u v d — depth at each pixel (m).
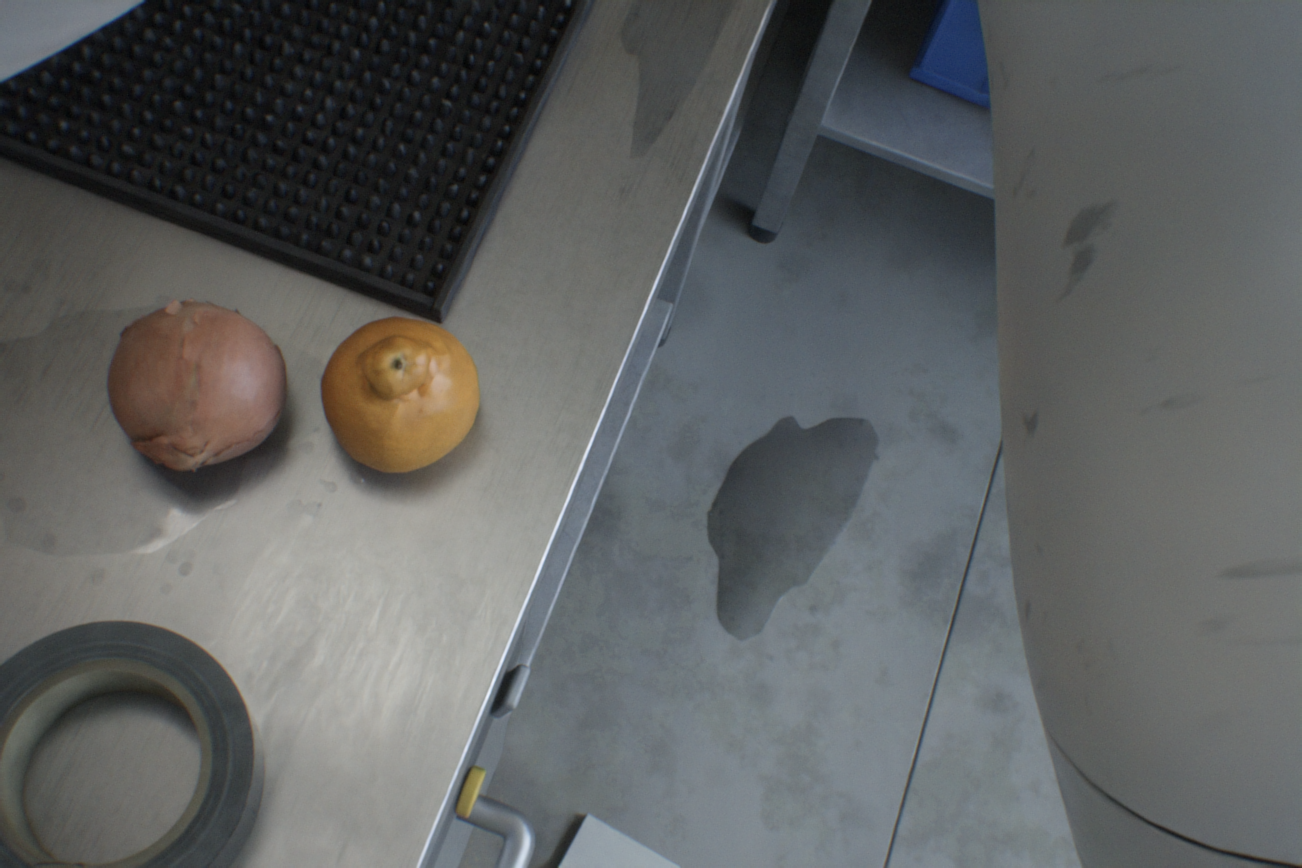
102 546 0.658
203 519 0.669
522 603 0.672
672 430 1.703
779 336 1.769
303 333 0.711
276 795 0.626
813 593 1.646
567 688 1.570
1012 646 1.651
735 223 1.823
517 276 0.738
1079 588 0.209
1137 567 0.201
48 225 0.717
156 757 0.626
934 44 1.546
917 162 1.580
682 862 1.514
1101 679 0.209
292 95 0.756
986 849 1.558
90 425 0.679
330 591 0.664
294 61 0.765
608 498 1.660
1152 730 0.204
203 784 0.588
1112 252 0.200
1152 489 0.198
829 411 1.738
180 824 0.581
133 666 0.602
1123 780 0.214
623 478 1.672
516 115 0.763
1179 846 0.212
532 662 1.576
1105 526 0.204
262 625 0.654
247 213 0.727
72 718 0.628
